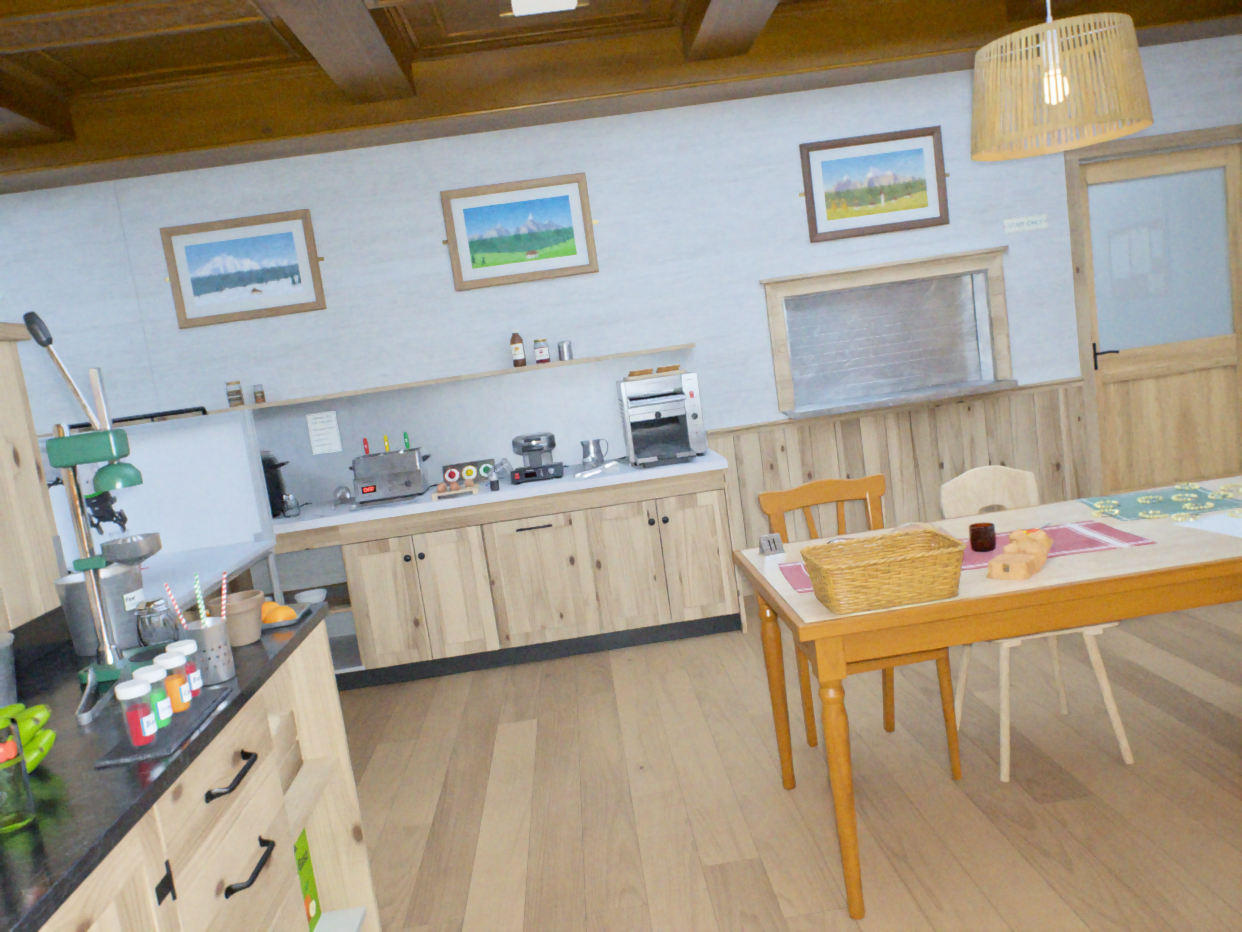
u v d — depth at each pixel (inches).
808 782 119.27
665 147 195.49
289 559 200.10
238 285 193.23
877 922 90.00
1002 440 206.54
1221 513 102.83
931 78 197.07
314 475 198.64
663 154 195.63
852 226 199.33
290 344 195.64
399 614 177.52
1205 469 215.82
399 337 196.80
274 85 178.72
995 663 149.39
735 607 180.96
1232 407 214.46
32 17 122.13
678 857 106.17
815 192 198.03
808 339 208.25
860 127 197.39
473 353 198.10
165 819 55.60
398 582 176.79
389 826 123.21
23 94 161.15
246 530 168.25
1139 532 99.82
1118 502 113.13
